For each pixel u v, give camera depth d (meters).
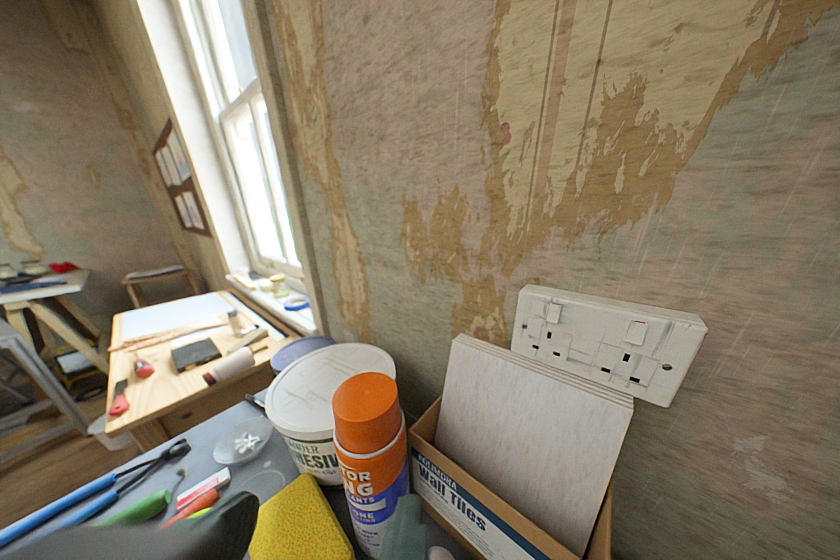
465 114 0.280
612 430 0.227
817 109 0.147
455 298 0.374
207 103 1.070
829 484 0.189
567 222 0.248
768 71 0.153
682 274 0.206
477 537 0.279
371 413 0.225
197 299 1.181
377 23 0.316
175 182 1.600
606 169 0.216
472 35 0.251
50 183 1.638
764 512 0.219
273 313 1.019
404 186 0.371
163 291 2.182
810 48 0.142
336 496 0.370
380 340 0.556
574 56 0.207
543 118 0.234
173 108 1.046
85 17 1.603
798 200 0.160
